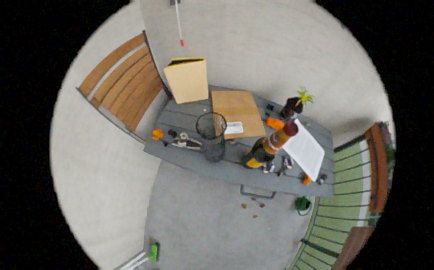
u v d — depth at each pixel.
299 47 0.220
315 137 0.467
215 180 0.895
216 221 0.776
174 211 0.781
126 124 0.392
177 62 0.312
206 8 0.150
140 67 0.322
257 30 0.226
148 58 0.333
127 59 0.220
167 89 0.637
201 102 0.494
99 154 0.273
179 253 0.623
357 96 0.191
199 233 0.727
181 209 0.793
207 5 0.134
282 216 0.790
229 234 0.736
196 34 0.287
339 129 0.485
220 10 0.160
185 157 0.403
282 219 0.779
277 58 0.323
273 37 0.233
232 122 0.455
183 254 0.624
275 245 0.677
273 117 0.485
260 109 0.496
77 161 0.133
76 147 0.127
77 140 0.130
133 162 0.554
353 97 0.220
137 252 0.454
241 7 0.134
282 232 0.729
